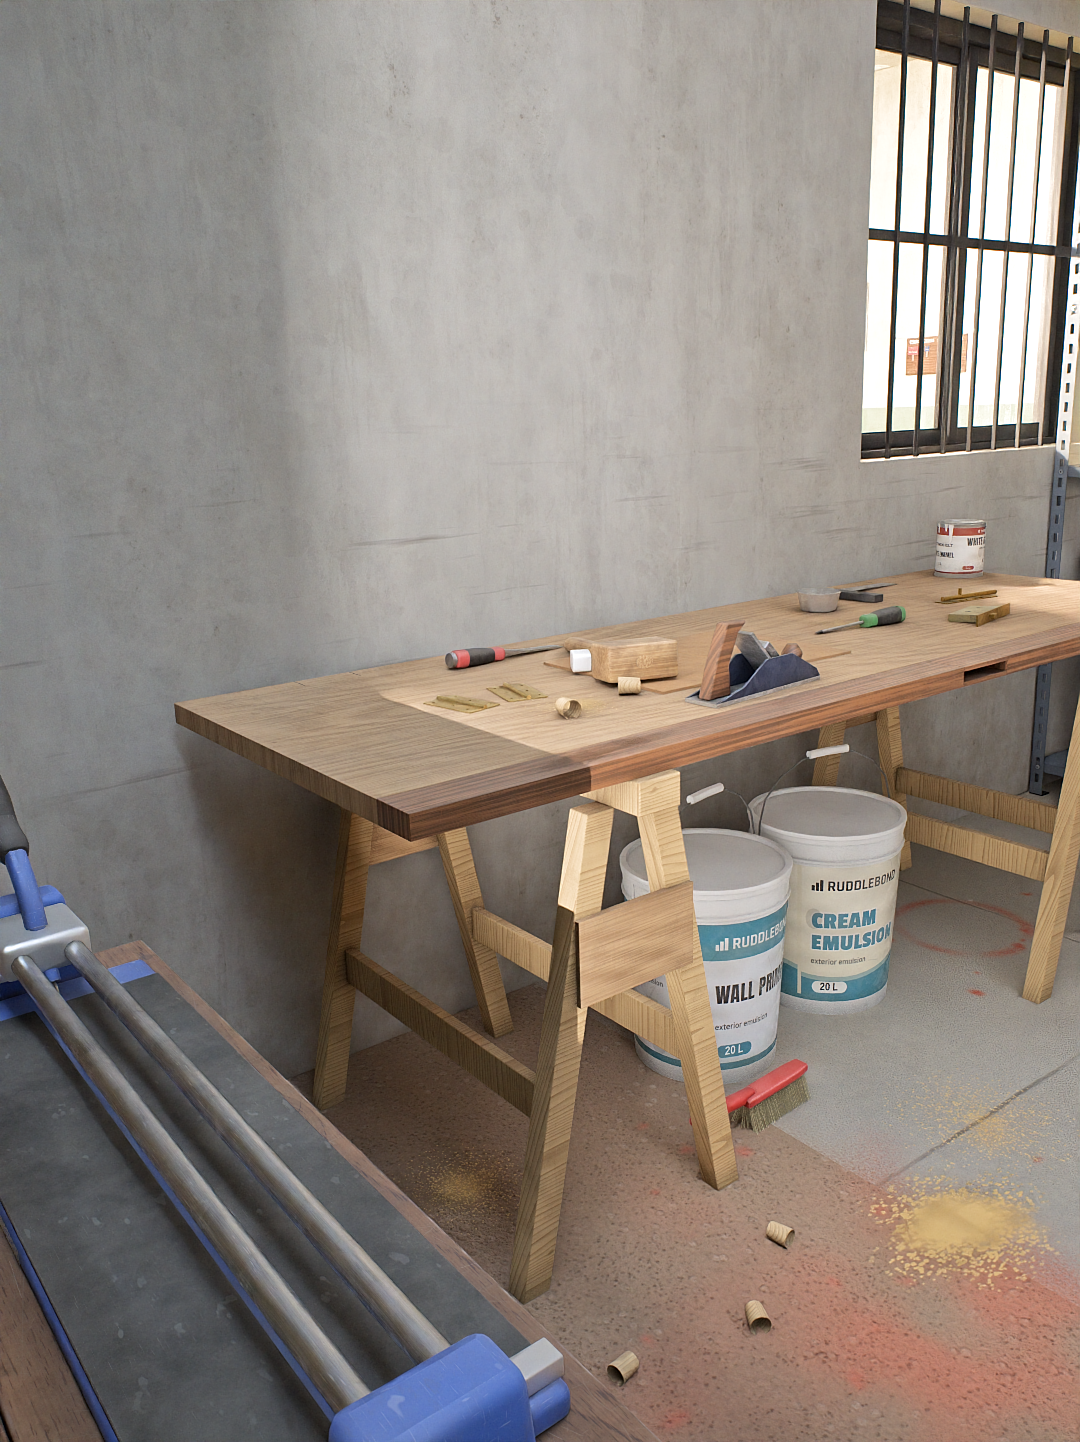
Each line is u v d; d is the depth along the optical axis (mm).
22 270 1595
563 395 2180
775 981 2035
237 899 1968
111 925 1843
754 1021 2015
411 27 1867
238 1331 611
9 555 1652
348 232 1867
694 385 2373
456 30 1914
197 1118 800
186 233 1716
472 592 2139
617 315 2222
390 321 1940
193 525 1804
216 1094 714
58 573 1697
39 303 1615
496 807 1314
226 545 1841
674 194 2250
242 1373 584
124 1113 703
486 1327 608
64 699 1735
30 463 1646
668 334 2306
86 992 991
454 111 1939
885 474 2793
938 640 2032
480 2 1931
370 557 1999
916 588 2593
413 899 2188
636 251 2221
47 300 1621
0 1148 775
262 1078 846
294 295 1832
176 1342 606
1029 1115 1912
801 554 2665
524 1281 1543
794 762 2788
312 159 1809
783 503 2597
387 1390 481
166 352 1731
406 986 1828
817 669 1846
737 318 2410
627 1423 574
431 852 2193
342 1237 585
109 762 1793
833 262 2550
